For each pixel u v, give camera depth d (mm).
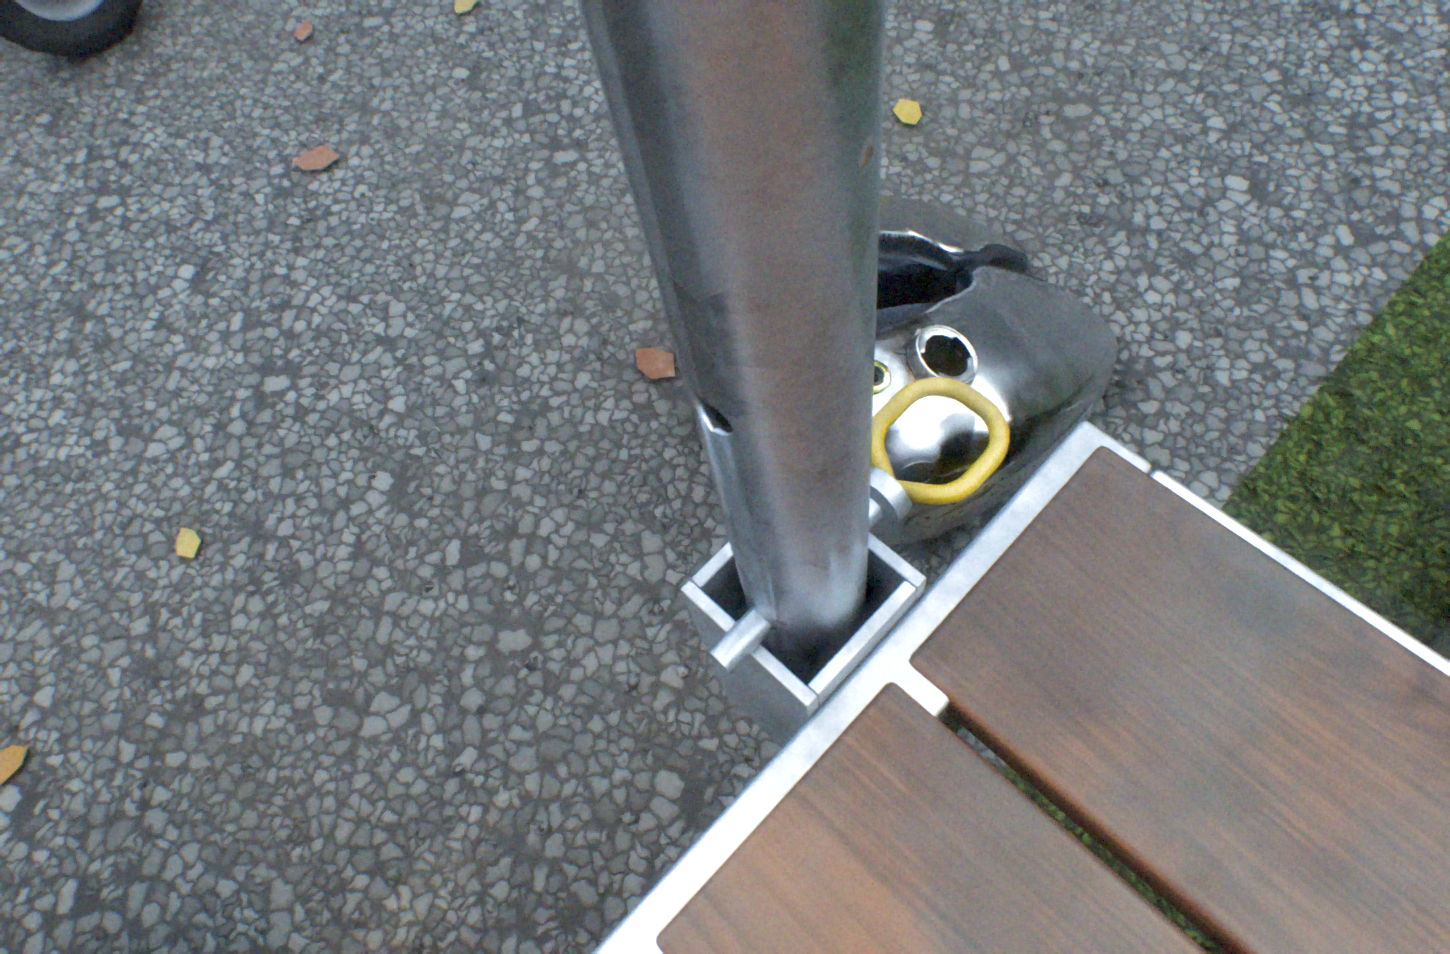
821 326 189
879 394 750
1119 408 1003
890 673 360
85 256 1296
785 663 390
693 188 154
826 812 338
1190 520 373
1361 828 315
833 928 320
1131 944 308
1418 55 1189
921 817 334
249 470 1094
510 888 846
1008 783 336
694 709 904
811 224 163
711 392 214
